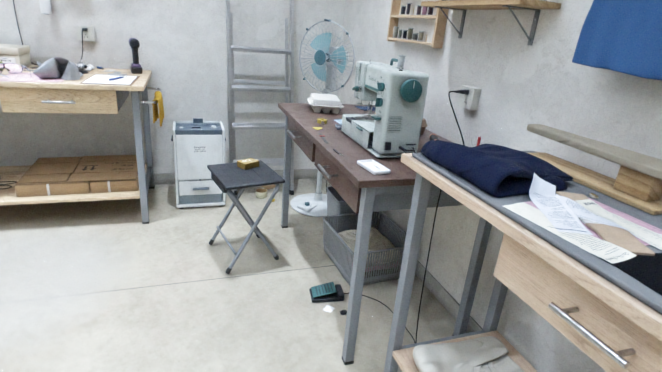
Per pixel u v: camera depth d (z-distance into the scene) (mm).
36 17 2399
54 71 2040
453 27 1779
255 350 1565
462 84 1736
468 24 1684
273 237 2387
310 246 2328
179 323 1665
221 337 1613
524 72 1416
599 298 624
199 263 2075
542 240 739
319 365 1524
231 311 1759
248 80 2798
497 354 1372
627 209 887
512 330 1517
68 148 2699
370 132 1496
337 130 1796
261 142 3110
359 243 1355
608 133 1142
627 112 1091
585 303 691
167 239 2265
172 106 2814
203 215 2570
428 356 1288
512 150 1103
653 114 1030
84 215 2437
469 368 1310
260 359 1526
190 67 2763
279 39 2885
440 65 1880
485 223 1510
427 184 1177
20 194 2187
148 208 2594
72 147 2704
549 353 1362
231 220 2539
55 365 1422
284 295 1893
